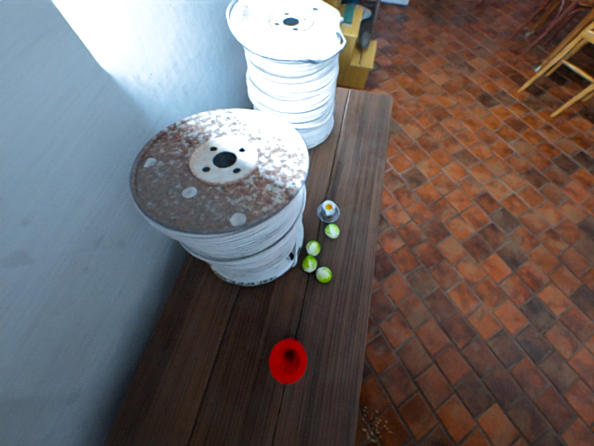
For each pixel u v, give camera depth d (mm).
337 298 504
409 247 1376
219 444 408
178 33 464
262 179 300
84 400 434
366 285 515
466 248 1372
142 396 433
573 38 1712
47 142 294
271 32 434
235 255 329
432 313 1232
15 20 246
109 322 451
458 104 1829
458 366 1139
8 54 246
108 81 351
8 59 246
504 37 2165
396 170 1585
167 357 458
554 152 1654
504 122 1761
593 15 1582
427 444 1023
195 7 495
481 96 1864
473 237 1400
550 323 1221
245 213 269
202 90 578
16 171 271
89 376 433
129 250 460
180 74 493
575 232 1417
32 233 299
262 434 413
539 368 1143
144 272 515
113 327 463
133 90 394
